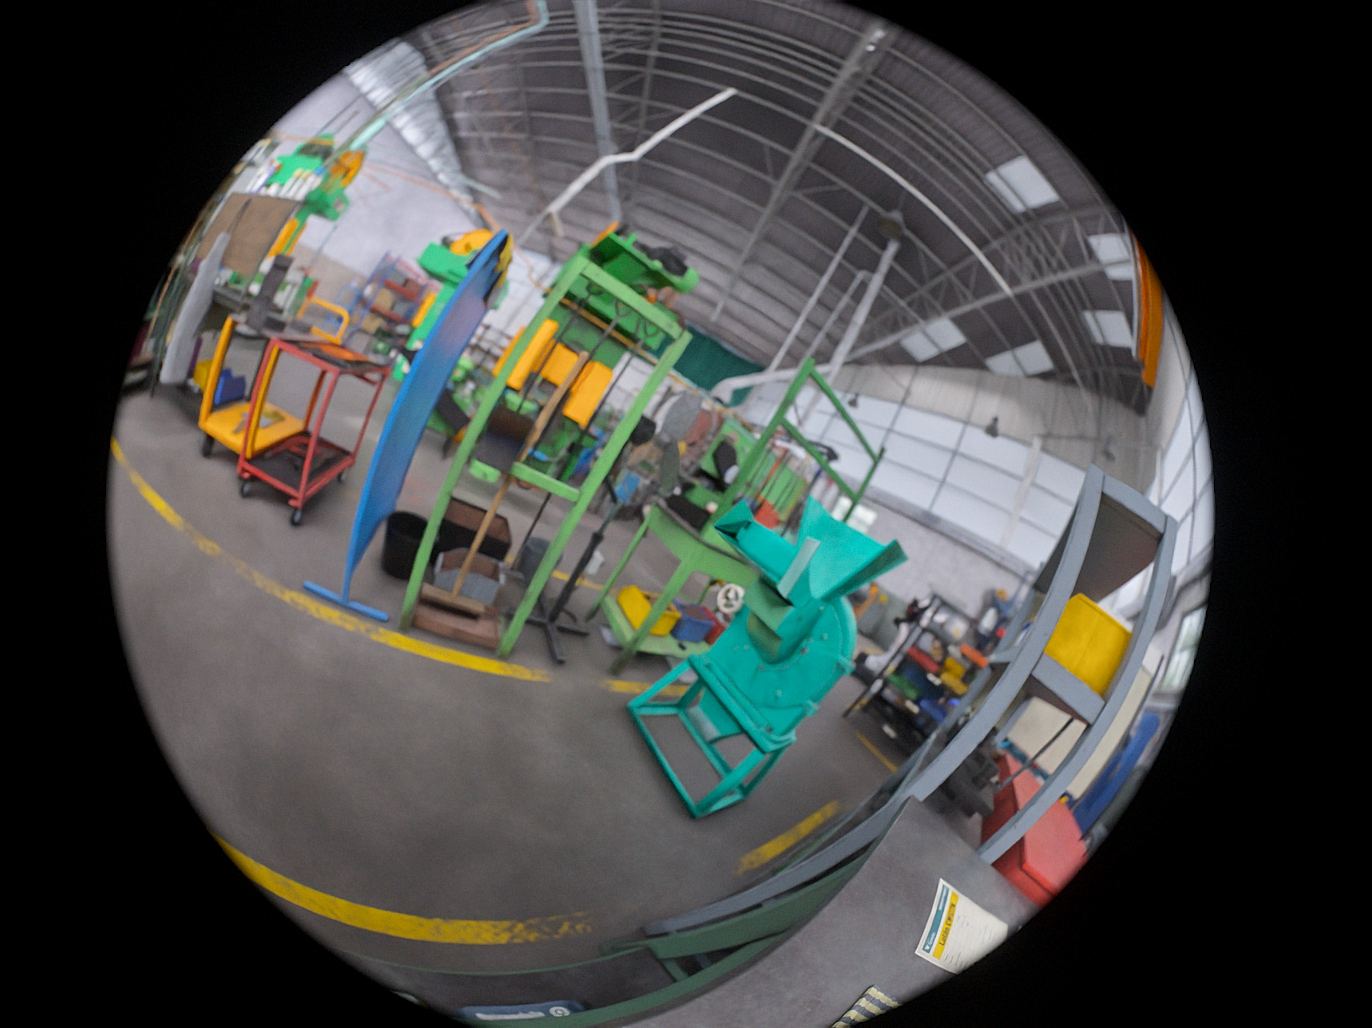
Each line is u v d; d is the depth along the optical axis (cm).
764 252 893.4
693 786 117.0
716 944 24.6
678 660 222.0
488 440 99.7
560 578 241.5
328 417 210.6
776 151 484.1
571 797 87.0
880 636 784.0
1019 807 21.3
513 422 101.1
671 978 20.6
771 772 145.7
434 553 159.0
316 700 56.2
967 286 521.3
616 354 426.3
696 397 160.6
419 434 156.3
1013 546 564.6
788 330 1225.6
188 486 43.7
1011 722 57.6
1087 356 312.9
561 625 179.1
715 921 44.2
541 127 567.2
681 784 115.7
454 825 54.5
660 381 117.6
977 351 675.7
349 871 19.3
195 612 28.9
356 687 72.5
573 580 171.3
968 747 28.7
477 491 294.3
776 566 88.5
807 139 296.3
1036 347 474.0
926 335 786.5
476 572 172.0
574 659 165.1
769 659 112.2
